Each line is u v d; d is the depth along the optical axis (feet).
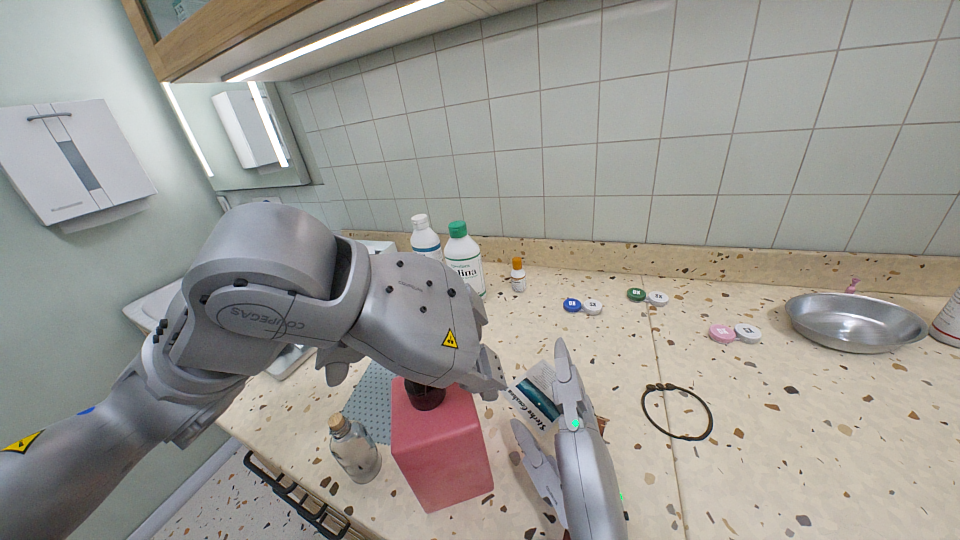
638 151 1.560
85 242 2.590
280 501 3.307
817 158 1.264
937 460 0.744
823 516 0.709
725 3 1.156
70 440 0.470
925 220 1.189
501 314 1.725
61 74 2.351
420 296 0.533
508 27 1.523
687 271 1.727
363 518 0.893
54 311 2.399
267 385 1.466
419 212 2.394
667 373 1.206
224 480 3.587
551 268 2.098
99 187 2.654
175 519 3.182
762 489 0.796
